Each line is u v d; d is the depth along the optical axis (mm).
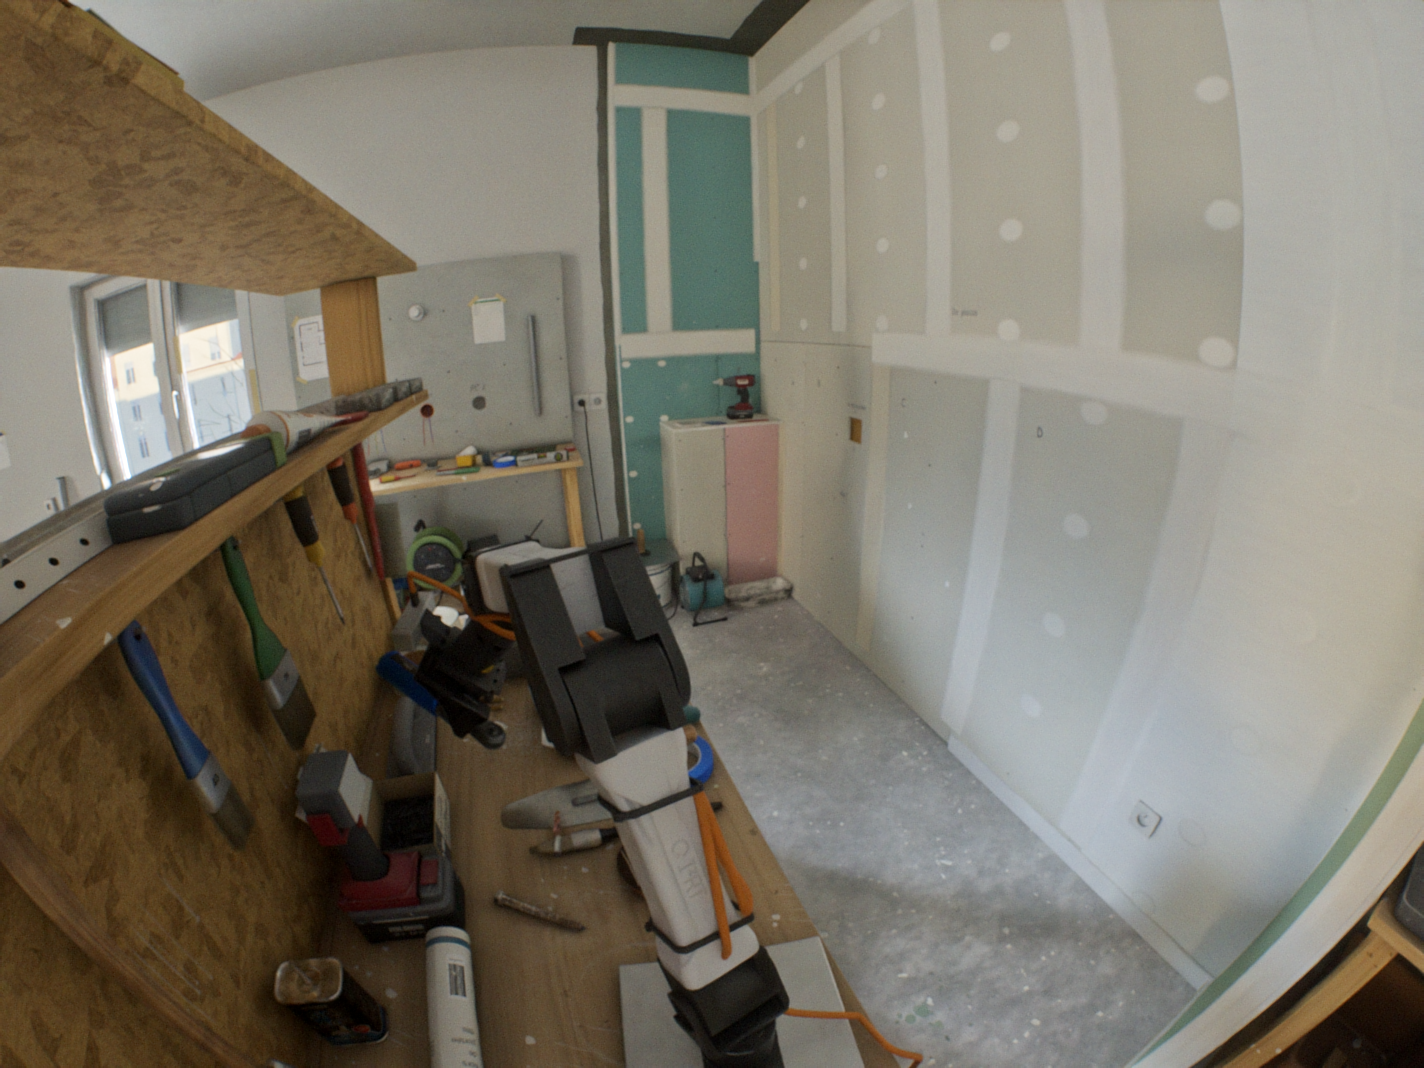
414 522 2536
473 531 2662
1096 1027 814
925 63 1270
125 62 98
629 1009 420
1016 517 1423
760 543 2937
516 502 2692
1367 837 338
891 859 1407
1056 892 1205
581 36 1916
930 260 1535
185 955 232
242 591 428
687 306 2644
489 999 426
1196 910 865
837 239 1981
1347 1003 412
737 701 2151
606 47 2050
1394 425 475
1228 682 850
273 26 1136
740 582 2979
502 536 2725
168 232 311
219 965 266
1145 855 1036
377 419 635
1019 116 1054
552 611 328
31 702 92
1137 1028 774
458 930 466
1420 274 361
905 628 2015
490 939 495
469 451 2454
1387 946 259
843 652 2453
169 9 725
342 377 921
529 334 2432
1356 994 402
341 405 647
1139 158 807
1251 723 793
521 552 438
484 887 561
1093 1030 810
